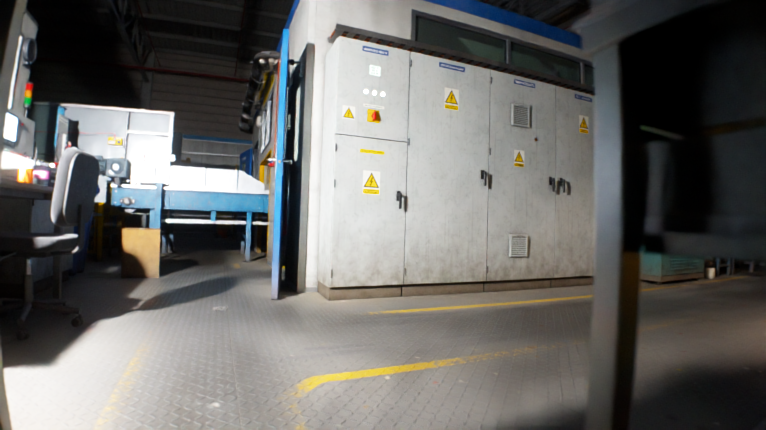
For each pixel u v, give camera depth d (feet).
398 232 10.112
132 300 8.444
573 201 12.613
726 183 1.316
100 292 9.016
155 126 15.696
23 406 3.279
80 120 14.551
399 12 11.706
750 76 1.218
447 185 10.722
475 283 11.159
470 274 10.968
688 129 1.442
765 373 4.561
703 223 1.378
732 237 1.188
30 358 4.512
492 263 11.274
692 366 5.132
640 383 4.648
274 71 16.460
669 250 1.395
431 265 10.480
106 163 14.354
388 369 5.174
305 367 5.137
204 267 14.690
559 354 5.873
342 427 3.628
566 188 12.496
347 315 8.070
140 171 15.438
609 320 1.480
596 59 1.576
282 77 9.453
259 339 6.250
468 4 12.708
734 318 7.847
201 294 9.609
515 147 11.686
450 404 4.181
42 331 5.660
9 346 4.783
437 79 10.657
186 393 4.122
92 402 3.649
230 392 4.246
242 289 10.547
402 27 11.736
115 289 9.518
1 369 2.373
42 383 3.875
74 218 6.001
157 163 15.668
